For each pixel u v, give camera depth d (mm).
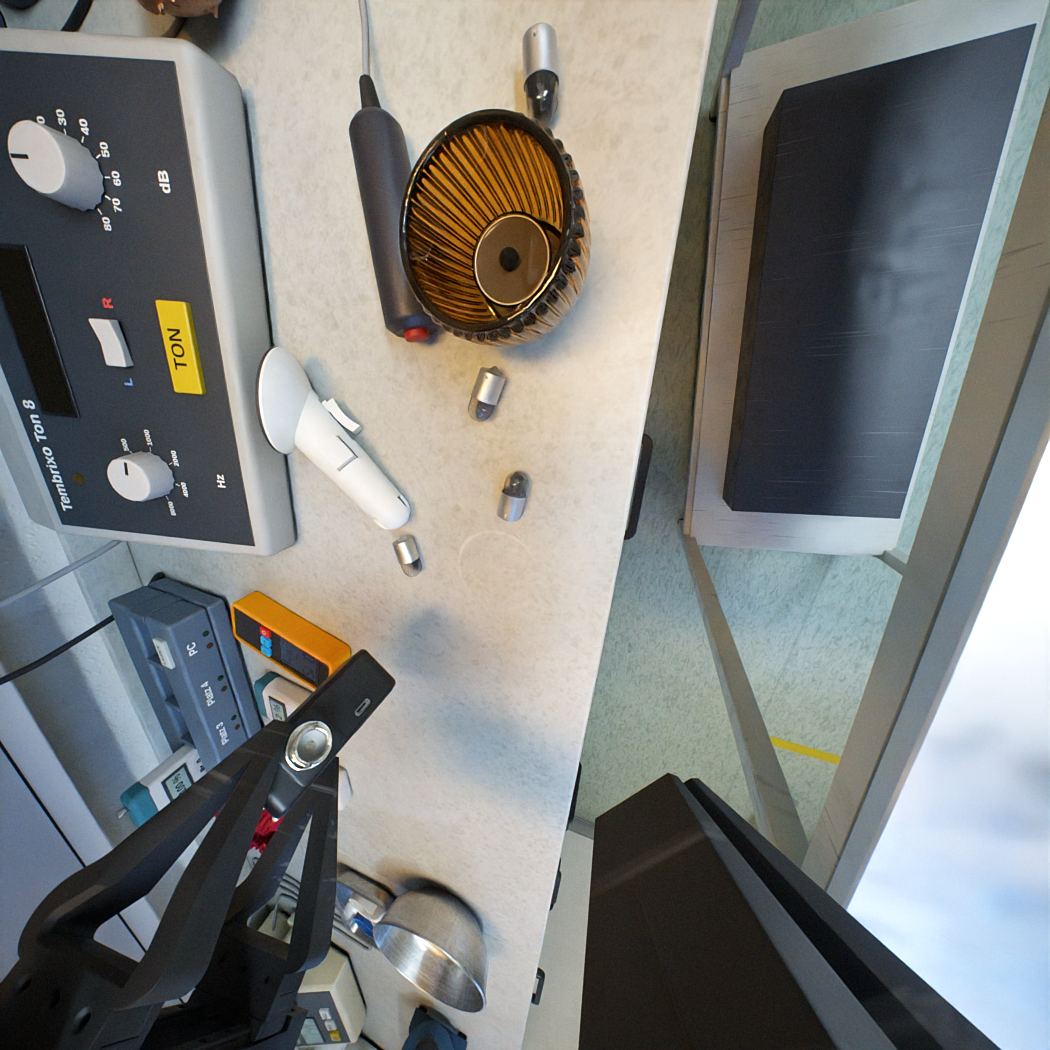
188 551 378
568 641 245
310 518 294
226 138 191
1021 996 177
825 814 225
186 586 387
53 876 364
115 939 428
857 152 546
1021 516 121
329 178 201
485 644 271
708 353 784
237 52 196
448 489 239
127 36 168
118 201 191
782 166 581
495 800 330
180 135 180
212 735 376
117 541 359
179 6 171
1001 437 129
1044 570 123
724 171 679
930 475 828
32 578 360
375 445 248
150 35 210
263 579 345
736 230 702
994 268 692
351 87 182
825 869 220
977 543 135
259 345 234
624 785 1466
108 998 85
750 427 716
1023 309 122
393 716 342
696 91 140
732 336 759
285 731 155
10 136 168
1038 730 139
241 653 407
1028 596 127
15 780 329
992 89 482
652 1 135
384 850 444
